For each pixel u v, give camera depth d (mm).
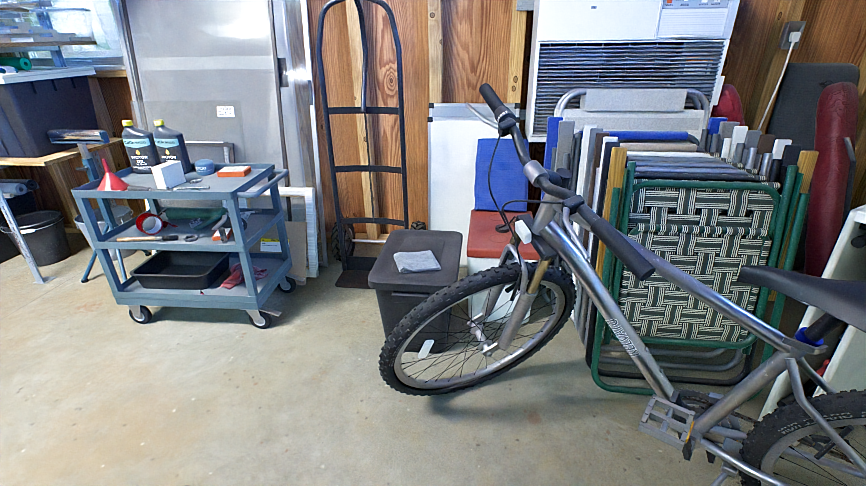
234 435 1426
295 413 1506
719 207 1409
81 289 2279
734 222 1414
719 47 1796
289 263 2162
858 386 1449
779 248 1376
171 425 1466
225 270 2071
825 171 1991
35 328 1974
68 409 1536
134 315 1961
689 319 1493
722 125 1696
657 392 1049
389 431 1431
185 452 1369
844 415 791
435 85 2247
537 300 2118
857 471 908
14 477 1297
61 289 2282
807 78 2053
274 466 1320
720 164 1560
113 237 1871
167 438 1418
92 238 1762
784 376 1332
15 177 2862
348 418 1483
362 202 2688
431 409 1513
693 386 1589
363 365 1720
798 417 852
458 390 1591
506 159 2142
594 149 1594
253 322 1926
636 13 1765
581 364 1705
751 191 1446
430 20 2116
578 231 1781
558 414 1484
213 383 1643
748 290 1437
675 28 1767
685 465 1300
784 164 1385
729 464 994
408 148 2502
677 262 1437
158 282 1915
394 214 2698
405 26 2222
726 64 2125
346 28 2259
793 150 1369
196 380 1658
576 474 1280
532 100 1960
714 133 1787
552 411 1496
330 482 1270
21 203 2624
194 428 1454
